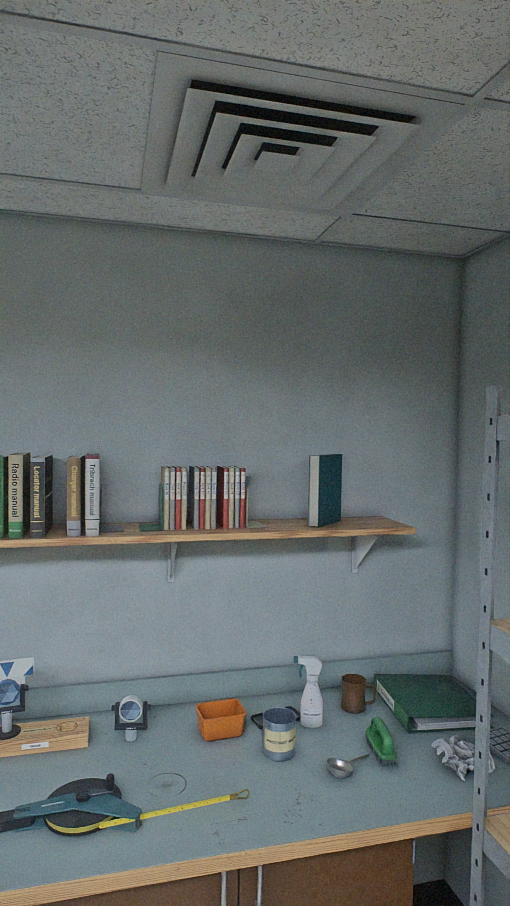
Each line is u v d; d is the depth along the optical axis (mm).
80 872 1156
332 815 1338
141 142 1272
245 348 1893
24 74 1031
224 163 1363
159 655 1868
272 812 1346
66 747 1592
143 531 1667
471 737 1689
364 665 2028
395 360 2027
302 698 1738
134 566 1835
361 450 2011
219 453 1887
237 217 1716
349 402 1991
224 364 1878
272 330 1912
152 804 1368
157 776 1477
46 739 1578
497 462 1168
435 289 2053
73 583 1791
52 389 1751
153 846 1231
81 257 1755
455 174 1406
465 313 2059
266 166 1326
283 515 1951
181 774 1487
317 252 1939
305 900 1353
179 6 859
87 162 1373
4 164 1391
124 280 1789
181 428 1853
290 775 1490
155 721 1753
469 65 987
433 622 2111
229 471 1742
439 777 1492
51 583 1775
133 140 1264
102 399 1788
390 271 2007
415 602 2089
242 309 1884
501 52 952
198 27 904
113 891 1240
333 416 1979
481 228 1776
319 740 1660
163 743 1632
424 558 2090
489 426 1145
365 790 1433
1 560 1737
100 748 1601
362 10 862
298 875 1345
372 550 2038
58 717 1768
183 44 940
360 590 2033
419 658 2081
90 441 1785
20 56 981
